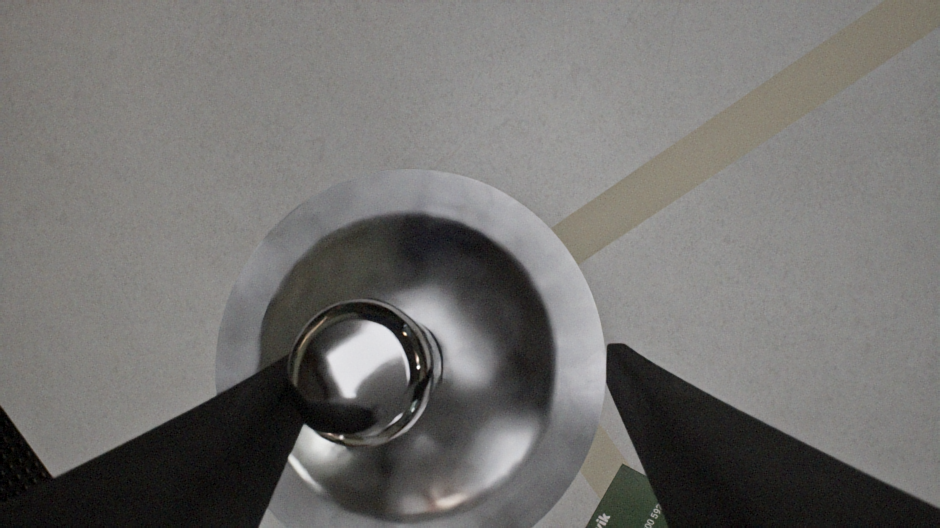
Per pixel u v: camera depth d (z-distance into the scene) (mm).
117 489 70
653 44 421
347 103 456
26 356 521
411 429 125
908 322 420
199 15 464
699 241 432
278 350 132
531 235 130
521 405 125
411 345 96
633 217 437
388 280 129
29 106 493
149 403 510
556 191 442
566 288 128
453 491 125
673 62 421
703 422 87
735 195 425
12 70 491
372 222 134
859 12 401
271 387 100
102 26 476
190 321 496
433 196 134
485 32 436
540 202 445
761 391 439
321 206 136
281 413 98
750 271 430
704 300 437
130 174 488
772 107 415
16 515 65
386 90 451
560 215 444
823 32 406
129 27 473
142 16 470
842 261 421
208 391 501
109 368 511
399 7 442
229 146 473
